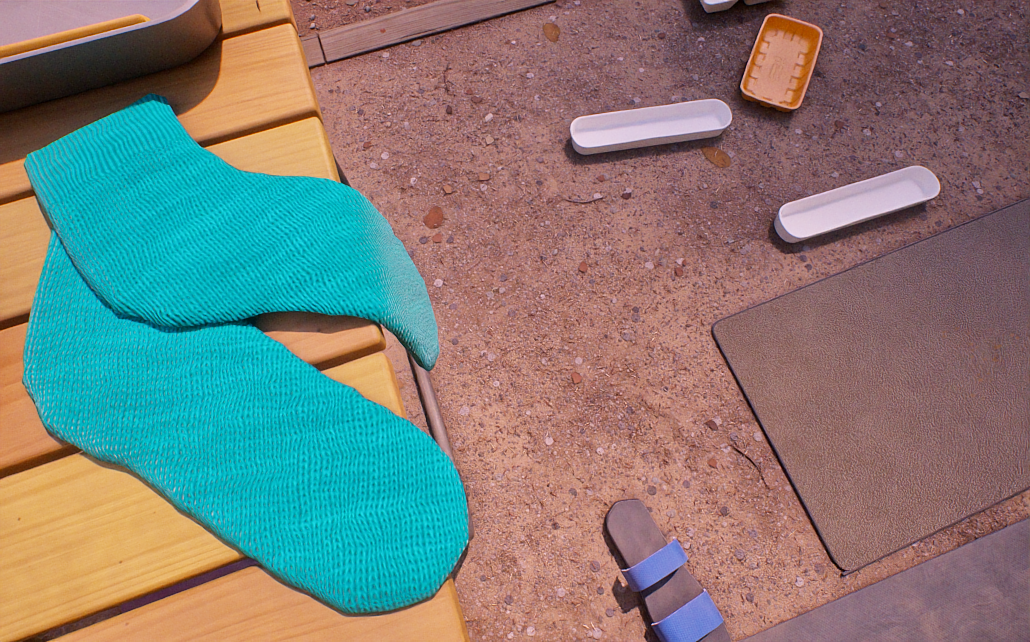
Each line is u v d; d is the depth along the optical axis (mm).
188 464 226
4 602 216
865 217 1021
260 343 243
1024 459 902
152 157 265
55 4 315
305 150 286
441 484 224
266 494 222
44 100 292
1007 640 817
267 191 265
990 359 959
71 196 257
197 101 297
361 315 249
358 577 211
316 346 251
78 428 230
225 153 286
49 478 232
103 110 295
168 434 230
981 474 895
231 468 225
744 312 989
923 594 838
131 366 239
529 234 1049
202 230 255
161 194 259
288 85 300
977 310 989
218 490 222
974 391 940
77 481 231
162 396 235
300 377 237
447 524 218
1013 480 891
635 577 791
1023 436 915
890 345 968
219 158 273
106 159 265
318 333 253
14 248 268
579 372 958
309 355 249
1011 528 869
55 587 218
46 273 254
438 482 224
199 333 243
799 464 900
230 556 222
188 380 237
